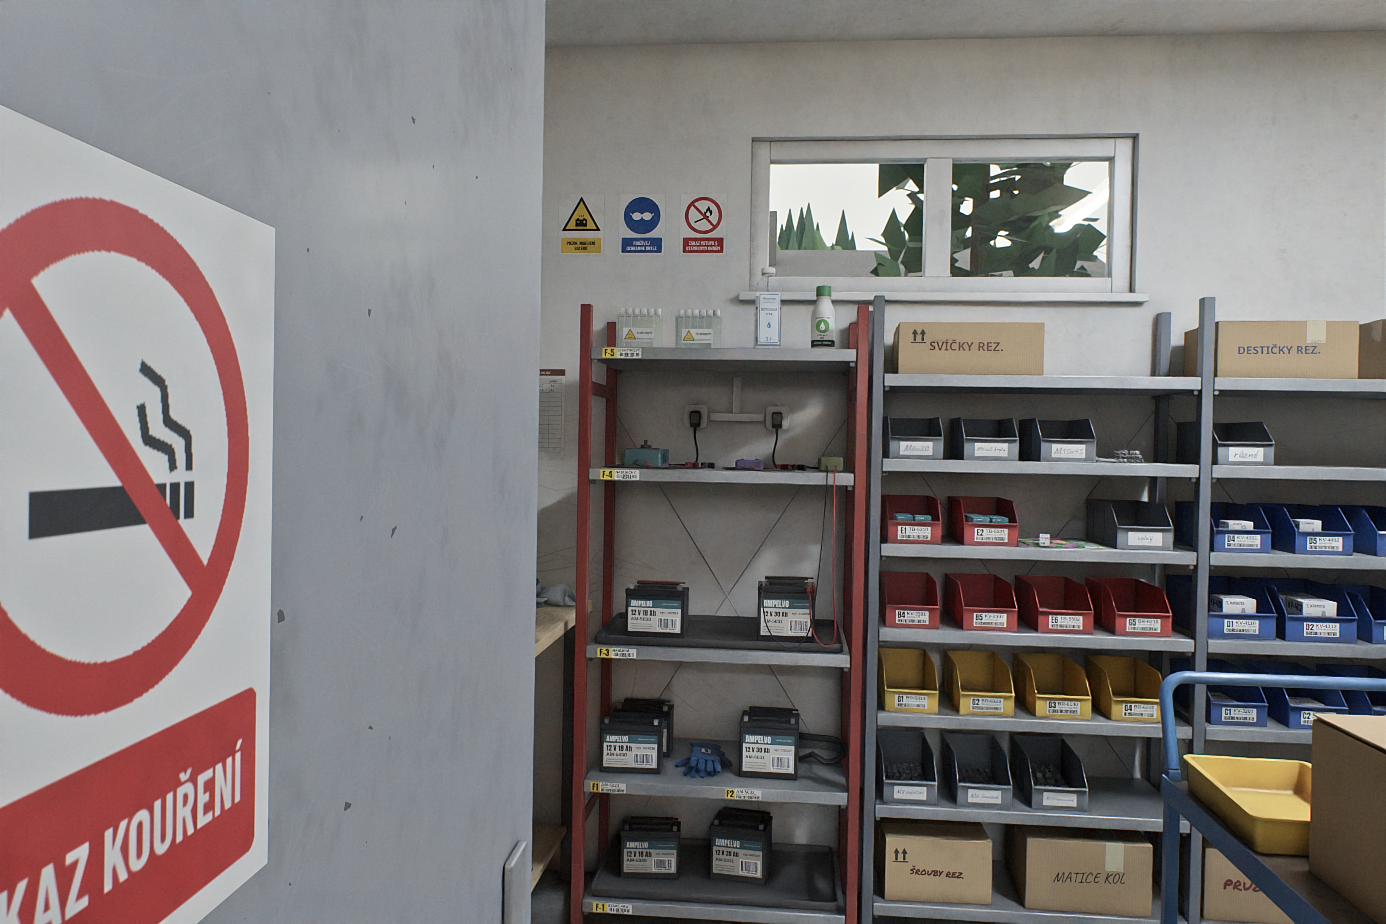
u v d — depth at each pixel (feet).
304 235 1.101
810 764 9.836
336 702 1.210
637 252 10.672
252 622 0.999
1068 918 9.153
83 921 0.753
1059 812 9.200
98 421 0.759
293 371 1.081
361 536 1.277
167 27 0.841
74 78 0.728
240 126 0.962
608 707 10.592
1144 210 10.181
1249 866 4.967
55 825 0.720
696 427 10.454
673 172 10.630
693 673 10.674
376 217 1.307
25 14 0.679
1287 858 4.998
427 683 1.549
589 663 10.779
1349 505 9.863
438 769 1.612
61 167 0.714
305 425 1.113
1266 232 10.072
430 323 1.531
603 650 9.227
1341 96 9.990
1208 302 8.966
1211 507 9.989
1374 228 9.975
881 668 9.749
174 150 0.854
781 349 9.043
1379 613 9.694
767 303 9.403
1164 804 6.194
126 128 0.789
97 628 0.762
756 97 10.538
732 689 10.637
